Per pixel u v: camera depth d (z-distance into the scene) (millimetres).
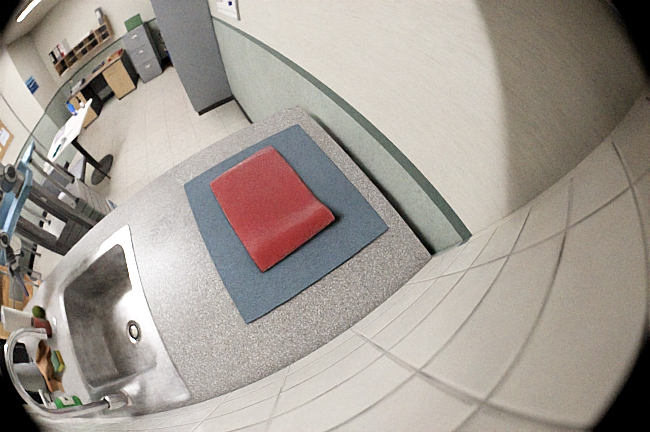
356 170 536
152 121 1934
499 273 141
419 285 324
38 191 401
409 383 102
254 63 923
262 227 446
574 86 75
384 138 464
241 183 496
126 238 424
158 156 1683
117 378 315
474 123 248
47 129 1056
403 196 513
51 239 539
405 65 297
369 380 140
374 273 422
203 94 1748
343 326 373
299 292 398
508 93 171
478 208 314
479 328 102
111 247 409
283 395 194
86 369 220
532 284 86
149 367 395
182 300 376
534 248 114
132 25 1537
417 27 226
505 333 75
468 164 296
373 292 404
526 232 147
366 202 490
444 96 270
